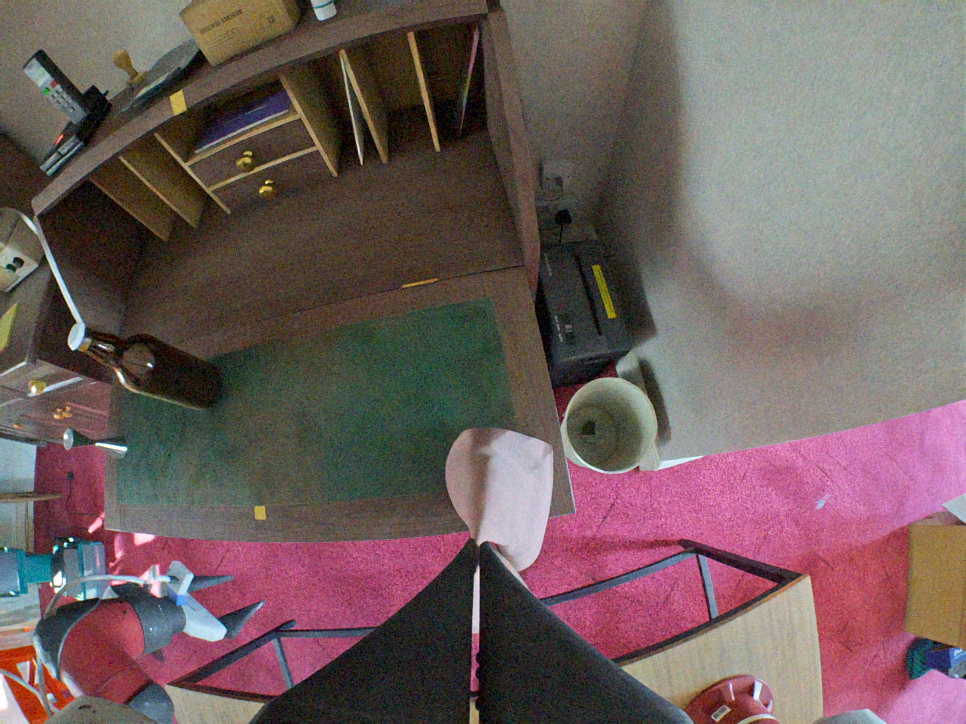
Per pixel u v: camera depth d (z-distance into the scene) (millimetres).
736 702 351
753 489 995
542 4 482
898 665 607
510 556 253
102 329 484
